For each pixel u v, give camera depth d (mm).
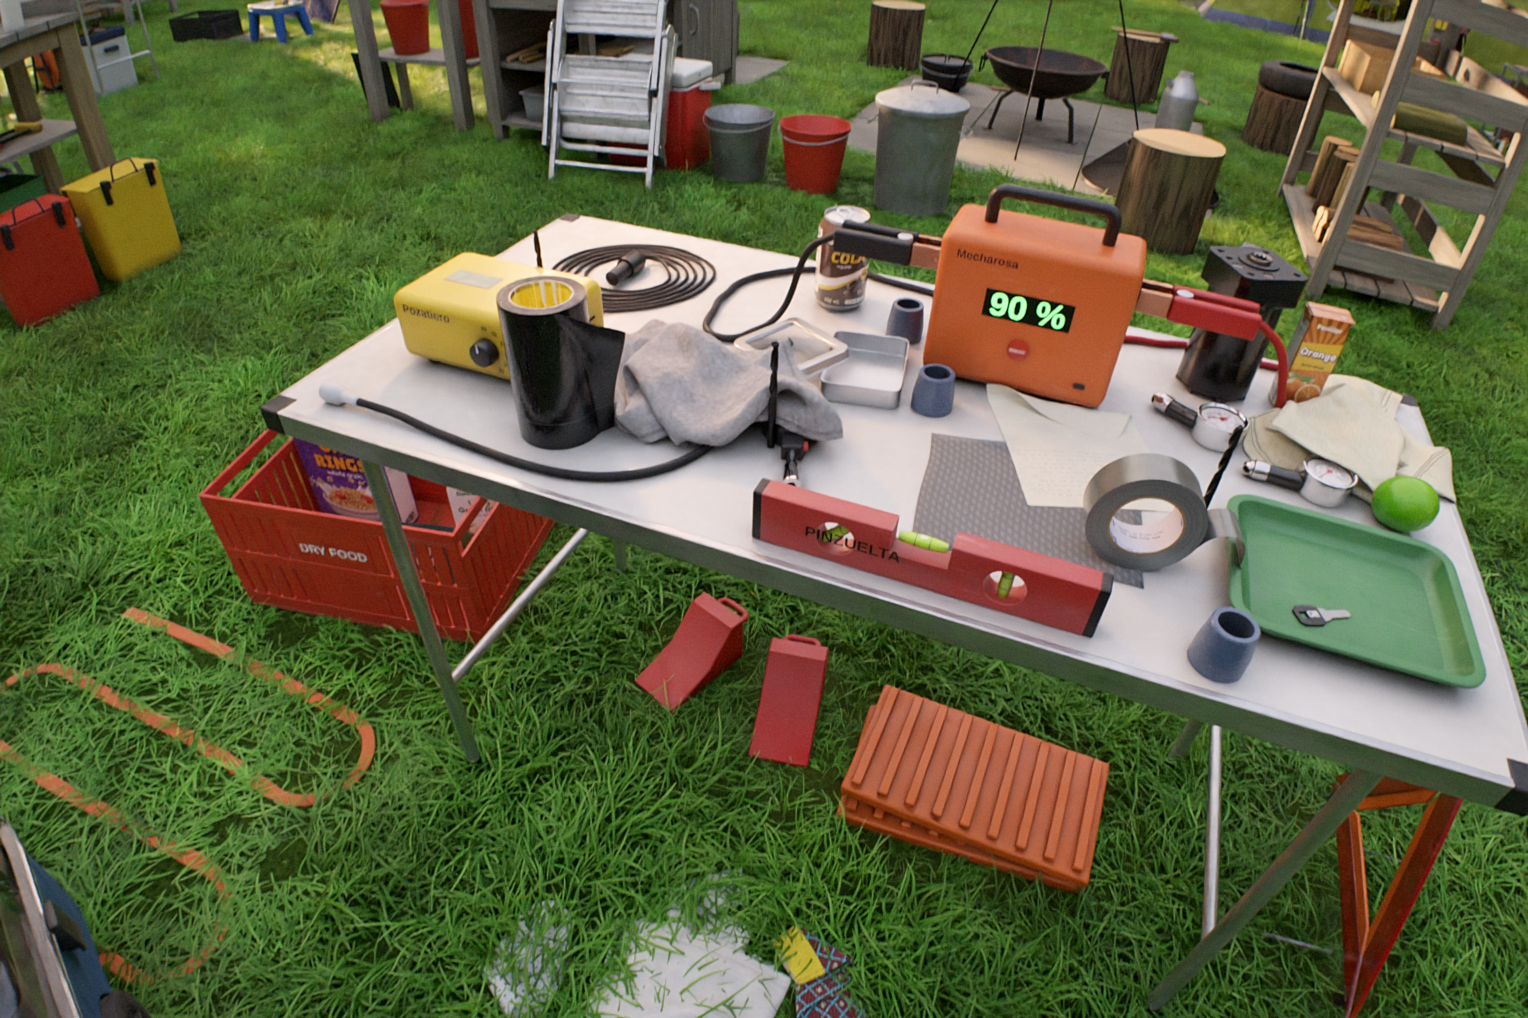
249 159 3494
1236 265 846
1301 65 4225
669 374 826
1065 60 4230
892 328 990
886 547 670
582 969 1069
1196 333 911
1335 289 2799
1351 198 2566
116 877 1136
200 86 4619
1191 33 7164
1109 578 624
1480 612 683
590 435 819
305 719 1359
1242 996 1045
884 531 660
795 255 2849
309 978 1052
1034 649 643
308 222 2901
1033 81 3710
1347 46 3085
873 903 1179
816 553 704
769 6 6877
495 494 782
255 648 1479
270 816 1232
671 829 1239
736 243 2934
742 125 3274
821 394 837
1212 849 1035
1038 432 863
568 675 1466
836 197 3347
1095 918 1156
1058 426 872
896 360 965
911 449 832
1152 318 2587
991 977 1091
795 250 2839
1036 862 1185
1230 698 606
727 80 4608
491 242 2850
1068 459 825
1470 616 647
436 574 1556
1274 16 7716
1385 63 2781
